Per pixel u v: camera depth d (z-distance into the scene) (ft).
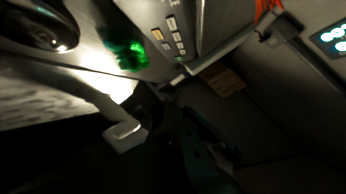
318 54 1.157
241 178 4.582
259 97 3.352
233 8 0.597
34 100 0.887
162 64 1.432
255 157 4.754
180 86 4.496
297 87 1.781
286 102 2.405
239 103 4.272
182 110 0.225
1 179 5.535
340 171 3.120
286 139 4.158
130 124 1.430
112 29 0.610
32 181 6.148
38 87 0.790
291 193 3.286
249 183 4.219
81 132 5.631
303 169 3.683
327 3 0.830
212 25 0.645
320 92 1.521
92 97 1.344
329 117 1.777
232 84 2.729
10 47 0.444
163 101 0.202
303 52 1.207
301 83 1.650
